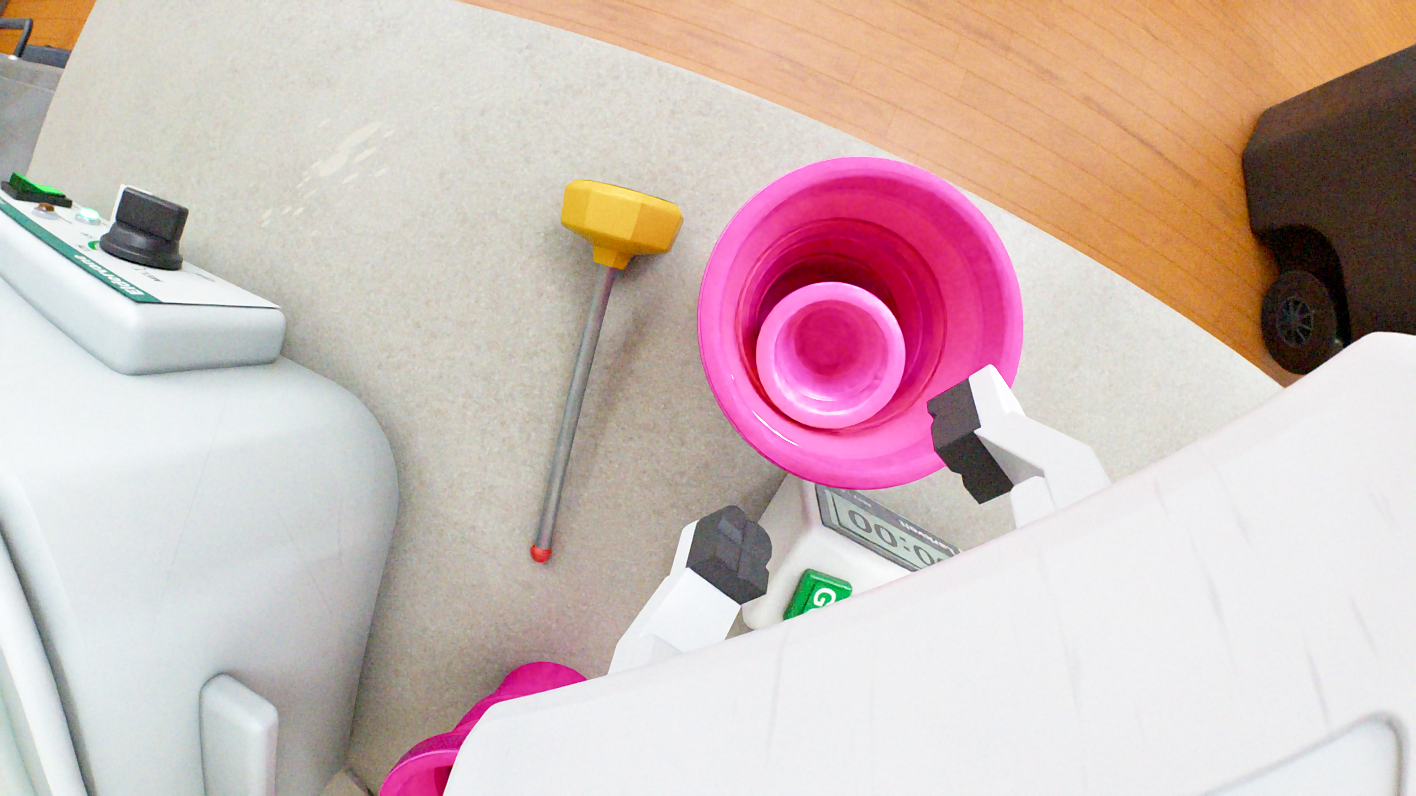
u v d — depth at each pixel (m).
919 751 0.057
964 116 1.109
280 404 0.178
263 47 0.219
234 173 0.225
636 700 0.097
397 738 0.252
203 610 0.114
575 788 0.091
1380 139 0.666
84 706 0.070
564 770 0.096
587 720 0.103
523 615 0.248
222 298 0.179
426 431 0.239
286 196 0.228
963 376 0.168
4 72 0.254
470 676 0.250
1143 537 0.055
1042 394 0.246
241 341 0.183
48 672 0.060
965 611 0.066
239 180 0.226
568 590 0.247
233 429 0.147
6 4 0.894
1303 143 0.900
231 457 0.139
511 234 0.233
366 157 0.228
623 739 0.092
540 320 0.237
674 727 0.086
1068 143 1.119
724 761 0.075
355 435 0.207
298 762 0.184
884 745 0.061
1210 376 0.248
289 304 0.232
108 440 0.101
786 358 0.191
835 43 1.089
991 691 0.056
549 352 0.238
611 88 0.229
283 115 0.224
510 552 0.245
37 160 0.214
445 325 0.236
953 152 1.116
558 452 0.229
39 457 0.077
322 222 0.230
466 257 0.233
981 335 0.164
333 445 0.190
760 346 0.170
